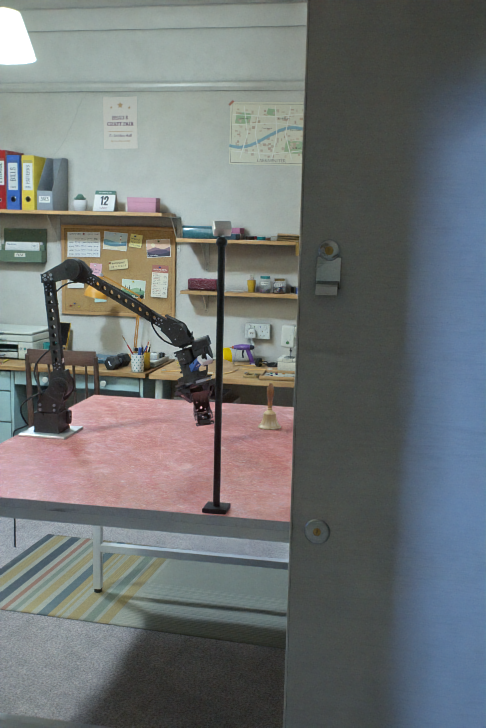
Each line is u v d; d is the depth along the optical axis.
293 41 4.972
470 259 1.681
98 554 3.714
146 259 5.317
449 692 1.810
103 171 5.308
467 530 1.755
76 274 2.867
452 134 1.656
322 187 1.719
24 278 5.512
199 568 4.033
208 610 3.597
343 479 1.793
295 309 5.186
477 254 1.677
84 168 5.330
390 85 1.666
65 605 3.612
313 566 1.832
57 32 5.246
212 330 5.308
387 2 1.646
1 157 5.155
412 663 1.818
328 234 1.729
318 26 1.678
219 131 5.130
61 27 5.223
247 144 5.106
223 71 5.076
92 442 2.876
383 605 1.813
